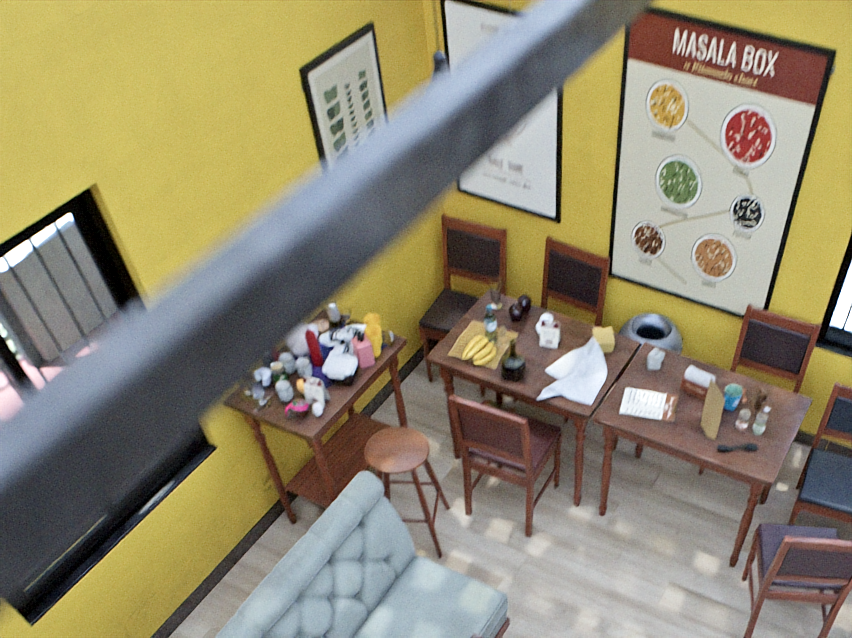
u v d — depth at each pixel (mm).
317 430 3757
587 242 4699
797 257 4208
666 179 4186
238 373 611
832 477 4422
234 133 3351
